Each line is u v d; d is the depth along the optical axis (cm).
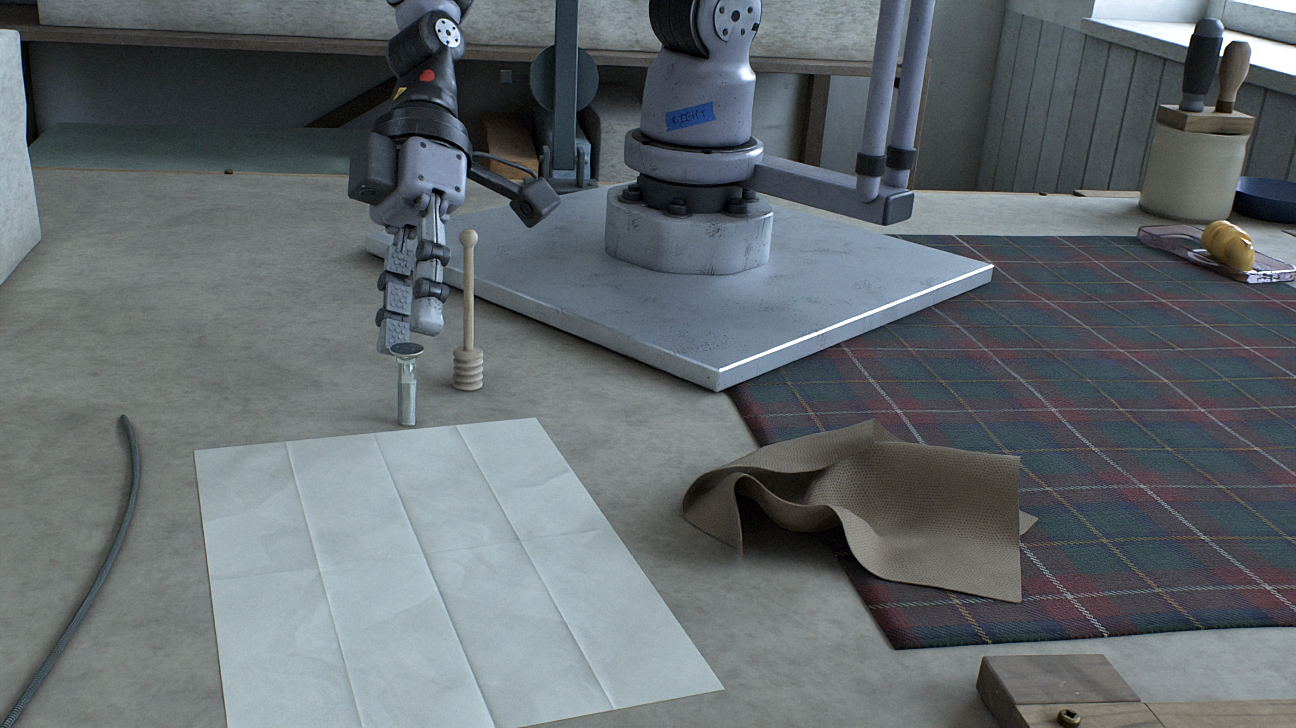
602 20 246.0
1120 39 262.5
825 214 134.4
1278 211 142.8
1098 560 68.9
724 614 61.8
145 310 94.9
